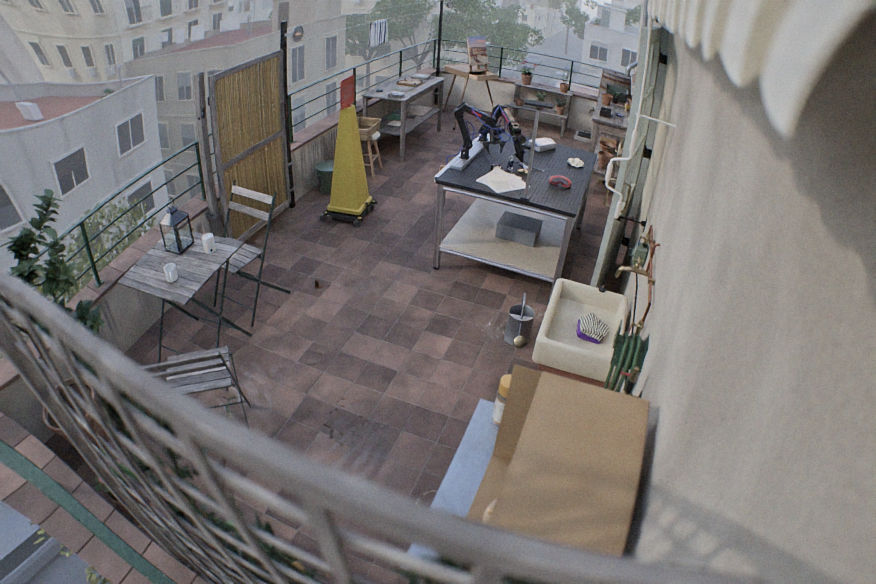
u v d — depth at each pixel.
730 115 1.072
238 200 3.674
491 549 0.290
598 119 4.545
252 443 0.344
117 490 1.091
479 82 6.897
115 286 2.735
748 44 0.283
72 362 0.508
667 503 0.881
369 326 3.327
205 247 2.621
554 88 6.477
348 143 3.934
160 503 0.739
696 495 0.728
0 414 1.769
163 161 2.964
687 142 1.789
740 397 0.691
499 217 4.080
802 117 0.575
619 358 1.802
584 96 6.420
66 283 1.656
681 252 1.571
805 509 0.371
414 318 3.411
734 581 0.249
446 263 3.935
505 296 3.645
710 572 0.257
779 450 0.471
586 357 2.294
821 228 0.487
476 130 6.390
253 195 3.081
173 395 0.371
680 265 1.542
